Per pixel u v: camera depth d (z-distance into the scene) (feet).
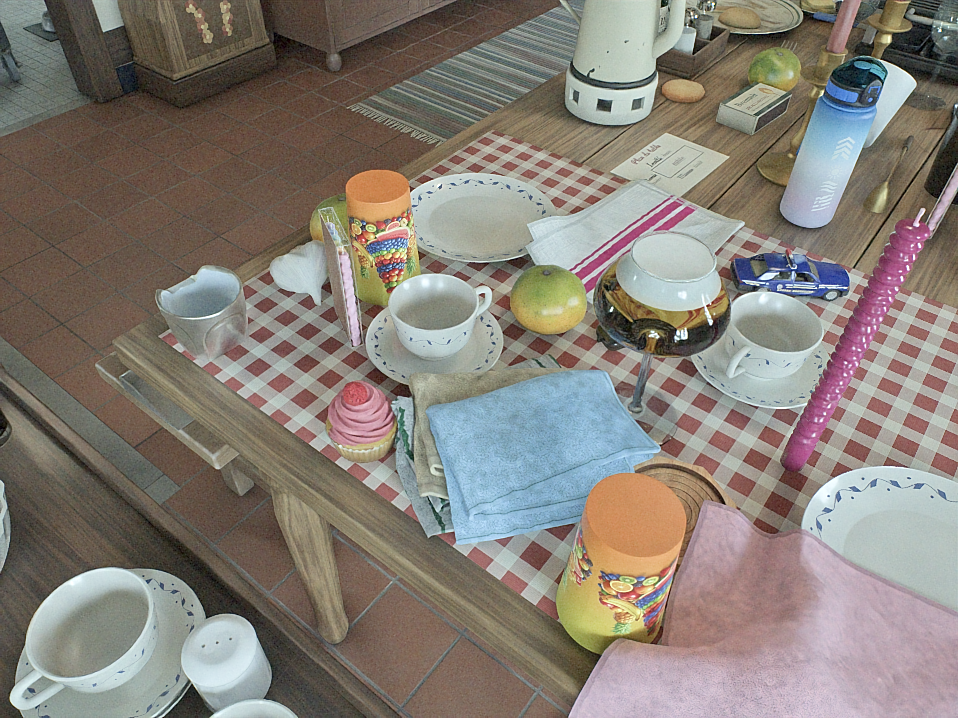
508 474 1.979
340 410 2.057
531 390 2.153
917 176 3.346
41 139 8.371
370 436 2.073
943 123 3.714
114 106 8.968
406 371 2.365
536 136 3.558
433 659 4.209
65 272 6.665
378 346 2.429
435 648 4.255
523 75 9.725
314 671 1.947
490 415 2.088
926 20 3.808
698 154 3.452
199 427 3.503
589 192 3.203
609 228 2.969
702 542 1.906
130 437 5.325
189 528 4.796
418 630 4.330
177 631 1.956
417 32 10.751
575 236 2.911
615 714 1.645
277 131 8.583
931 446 2.222
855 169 3.380
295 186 7.745
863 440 2.235
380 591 4.502
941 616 1.800
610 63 3.438
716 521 1.957
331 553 3.633
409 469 2.094
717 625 1.756
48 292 6.463
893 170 3.251
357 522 2.009
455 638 4.299
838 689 1.522
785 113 3.767
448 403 2.112
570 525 2.007
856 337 1.775
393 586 4.527
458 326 2.252
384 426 2.094
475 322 2.537
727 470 2.147
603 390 2.228
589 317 2.618
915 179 3.327
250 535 4.766
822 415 1.965
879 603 1.823
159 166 7.991
